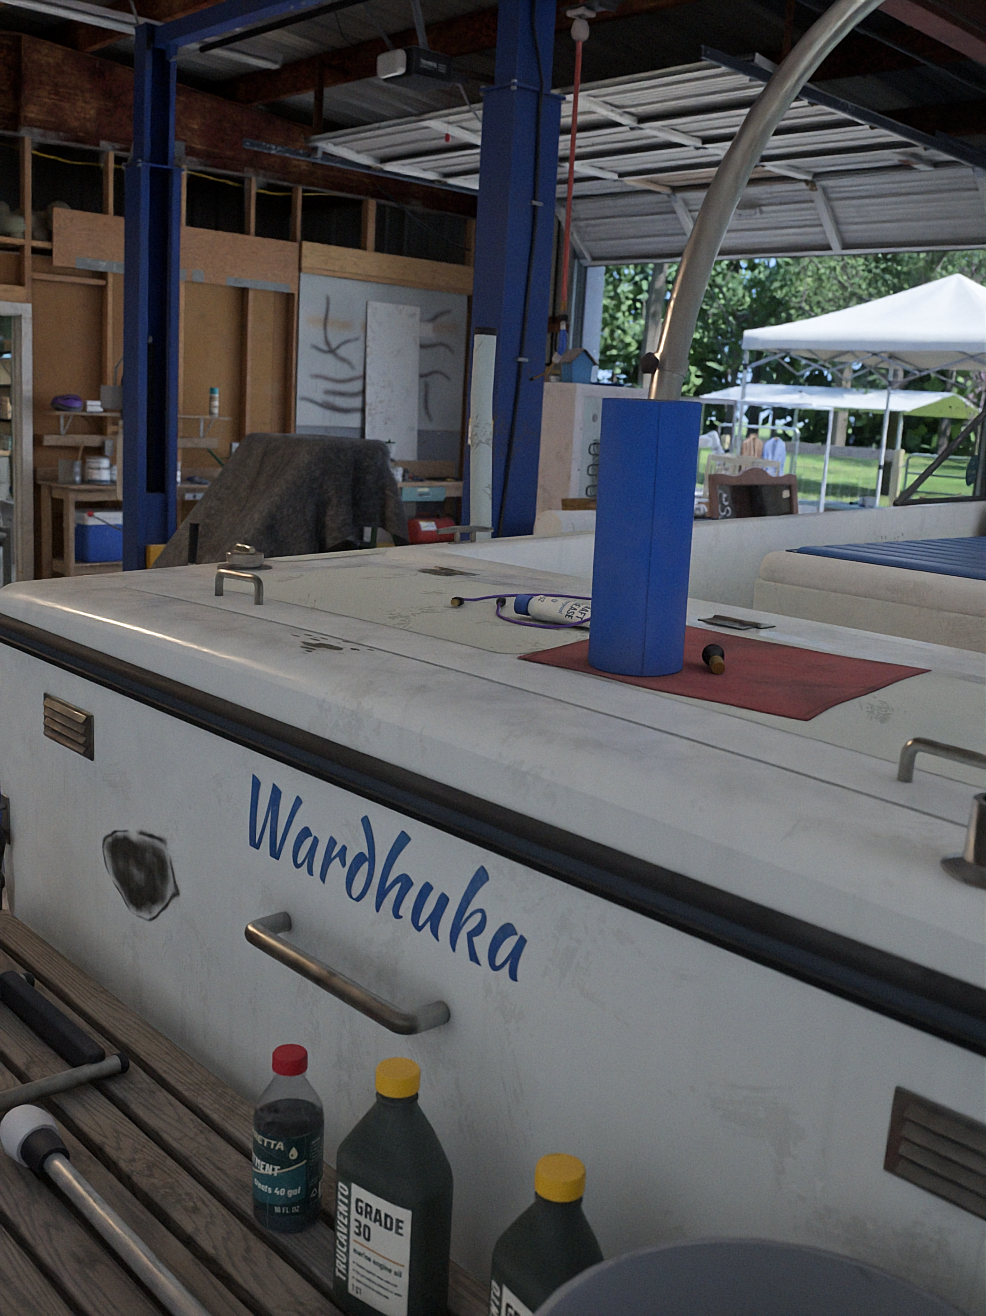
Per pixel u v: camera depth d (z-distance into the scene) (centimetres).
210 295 980.0
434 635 147.7
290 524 611.6
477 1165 116.7
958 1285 81.4
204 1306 108.5
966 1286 81.0
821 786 99.6
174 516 765.1
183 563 627.4
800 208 879.6
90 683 165.7
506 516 531.9
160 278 749.2
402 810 117.1
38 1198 121.6
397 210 1258.0
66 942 179.8
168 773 152.5
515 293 512.2
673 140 751.5
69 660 166.4
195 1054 154.7
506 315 511.0
